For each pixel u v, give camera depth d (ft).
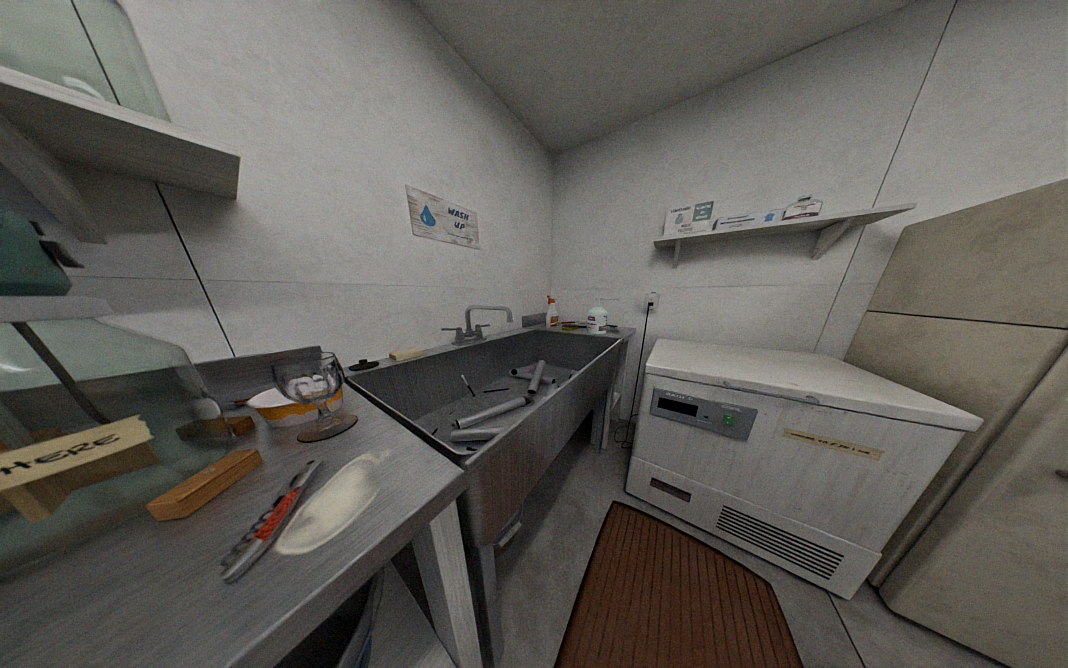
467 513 1.057
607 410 3.717
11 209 0.960
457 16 2.141
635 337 4.277
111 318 1.166
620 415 4.885
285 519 0.623
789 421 1.857
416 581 2.134
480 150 2.917
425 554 1.000
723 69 2.665
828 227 2.552
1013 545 1.435
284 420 1.084
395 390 2.111
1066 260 1.312
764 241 2.979
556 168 4.344
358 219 1.964
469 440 1.942
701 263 3.420
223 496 0.719
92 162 1.021
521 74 2.710
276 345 1.672
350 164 1.862
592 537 2.510
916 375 1.975
